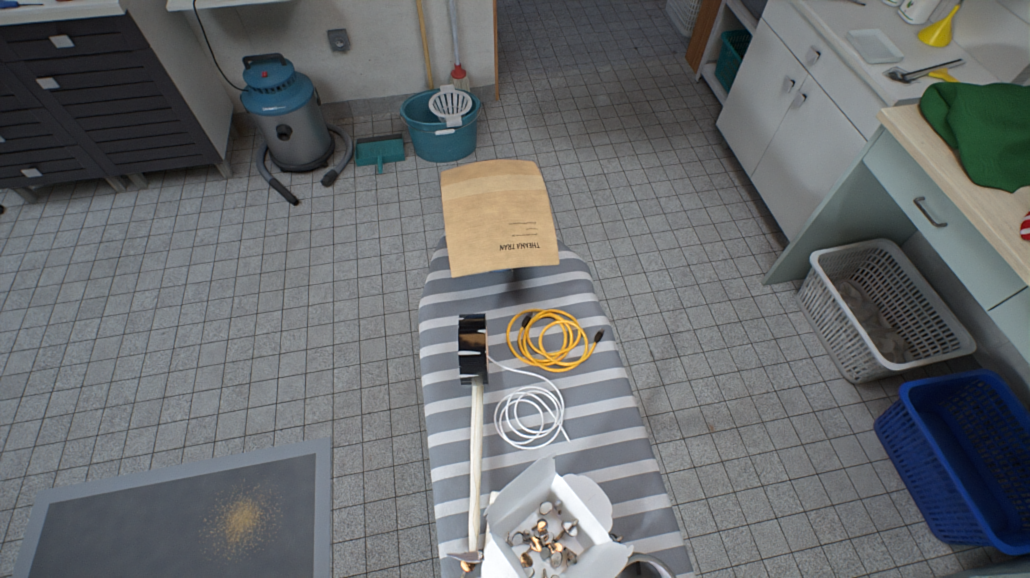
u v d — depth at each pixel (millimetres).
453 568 794
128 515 1653
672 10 3301
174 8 1892
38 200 2408
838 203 1753
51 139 2090
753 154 2312
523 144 2660
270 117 2207
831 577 1580
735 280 2196
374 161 2546
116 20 1772
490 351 1005
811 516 1677
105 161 2223
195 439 1795
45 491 1691
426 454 1774
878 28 1760
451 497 851
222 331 2033
